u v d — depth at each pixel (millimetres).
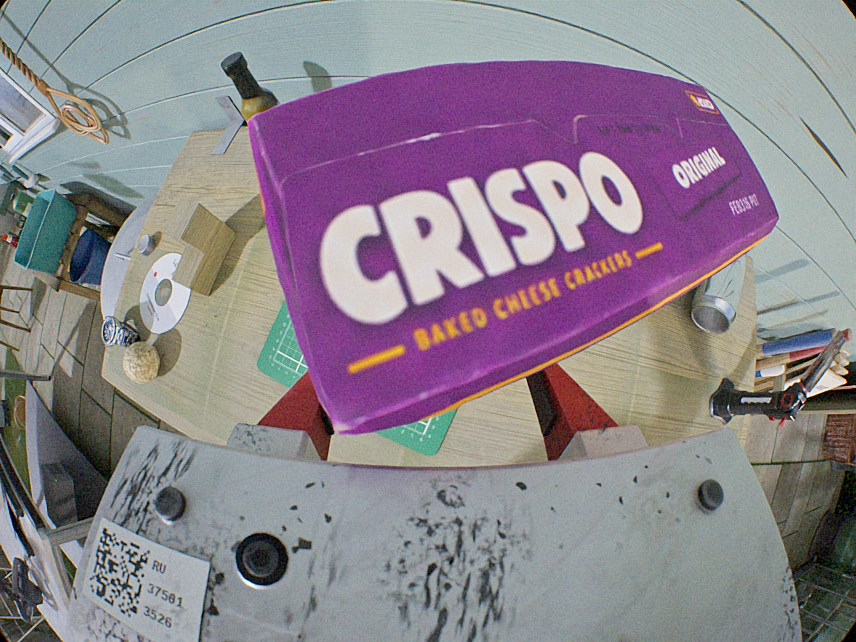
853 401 336
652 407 299
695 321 307
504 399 309
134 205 886
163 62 239
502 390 310
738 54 102
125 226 649
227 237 336
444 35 222
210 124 402
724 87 144
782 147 148
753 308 313
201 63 259
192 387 319
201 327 332
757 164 194
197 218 275
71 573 807
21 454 1014
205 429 309
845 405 353
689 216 50
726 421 283
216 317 333
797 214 203
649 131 53
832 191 125
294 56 266
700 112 61
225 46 237
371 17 210
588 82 54
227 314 333
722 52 113
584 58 202
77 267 929
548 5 160
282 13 200
